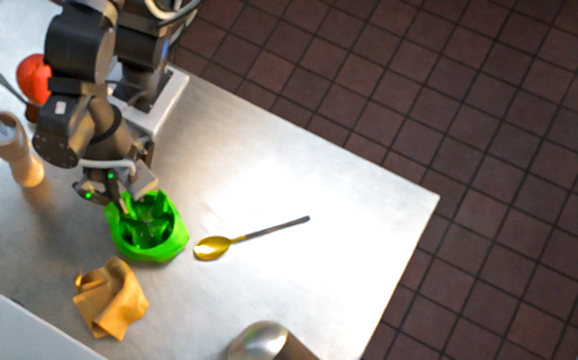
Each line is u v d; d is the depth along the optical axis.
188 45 1.884
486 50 1.859
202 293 0.775
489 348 1.609
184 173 0.823
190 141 0.836
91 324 0.721
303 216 0.796
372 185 0.813
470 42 1.868
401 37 1.881
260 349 0.651
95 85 0.512
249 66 1.860
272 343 0.652
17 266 0.789
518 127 1.789
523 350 1.607
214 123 0.843
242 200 0.810
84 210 0.810
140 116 0.829
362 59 1.859
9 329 0.328
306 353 0.666
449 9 1.901
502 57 1.851
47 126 0.489
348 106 1.816
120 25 0.695
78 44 0.458
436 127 1.791
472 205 1.721
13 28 0.892
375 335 1.623
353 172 0.819
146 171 0.575
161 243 0.775
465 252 1.683
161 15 0.588
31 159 0.740
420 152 1.770
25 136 0.670
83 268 0.787
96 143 0.567
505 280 1.660
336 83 1.840
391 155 1.768
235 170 0.823
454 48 1.863
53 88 0.493
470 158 1.761
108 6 0.463
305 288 0.775
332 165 0.822
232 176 0.820
